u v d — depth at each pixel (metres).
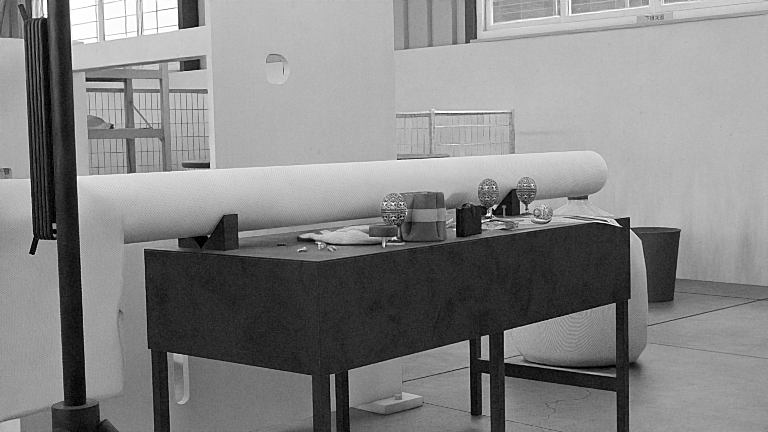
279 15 3.203
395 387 3.564
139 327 2.931
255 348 2.301
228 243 2.422
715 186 6.215
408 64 7.831
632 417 3.358
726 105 6.137
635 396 3.620
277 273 2.246
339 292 2.221
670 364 4.096
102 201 2.189
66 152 1.447
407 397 3.548
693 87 6.272
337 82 3.358
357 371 3.452
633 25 6.510
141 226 2.266
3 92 4.608
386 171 2.836
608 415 3.388
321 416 2.202
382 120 3.486
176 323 2.456
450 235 2.650
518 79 7.149
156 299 2.494
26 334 2.071
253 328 2.301
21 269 2.057
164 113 7.816
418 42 7.986
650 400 3.562
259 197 2.493
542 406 3.518
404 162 2.927
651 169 6.498
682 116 6.333
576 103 6.842
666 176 6.431
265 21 3.171
